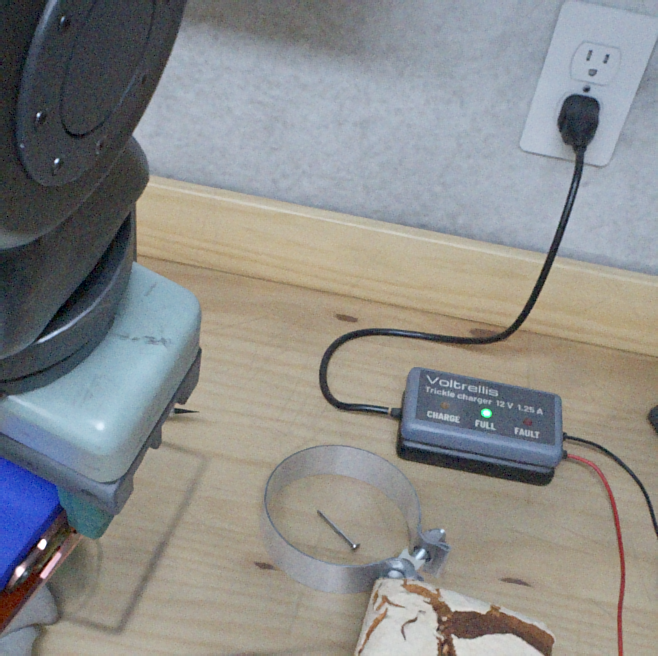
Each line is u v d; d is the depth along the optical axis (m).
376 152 0.867
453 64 0.804
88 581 0.726
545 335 0.960
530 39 0.783
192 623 0.717
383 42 0.798
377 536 0.787
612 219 0.886
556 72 0.794
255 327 0.912
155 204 0.906
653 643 0.761
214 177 0.904
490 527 0.808
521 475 0.826
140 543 0.752
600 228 0.894
